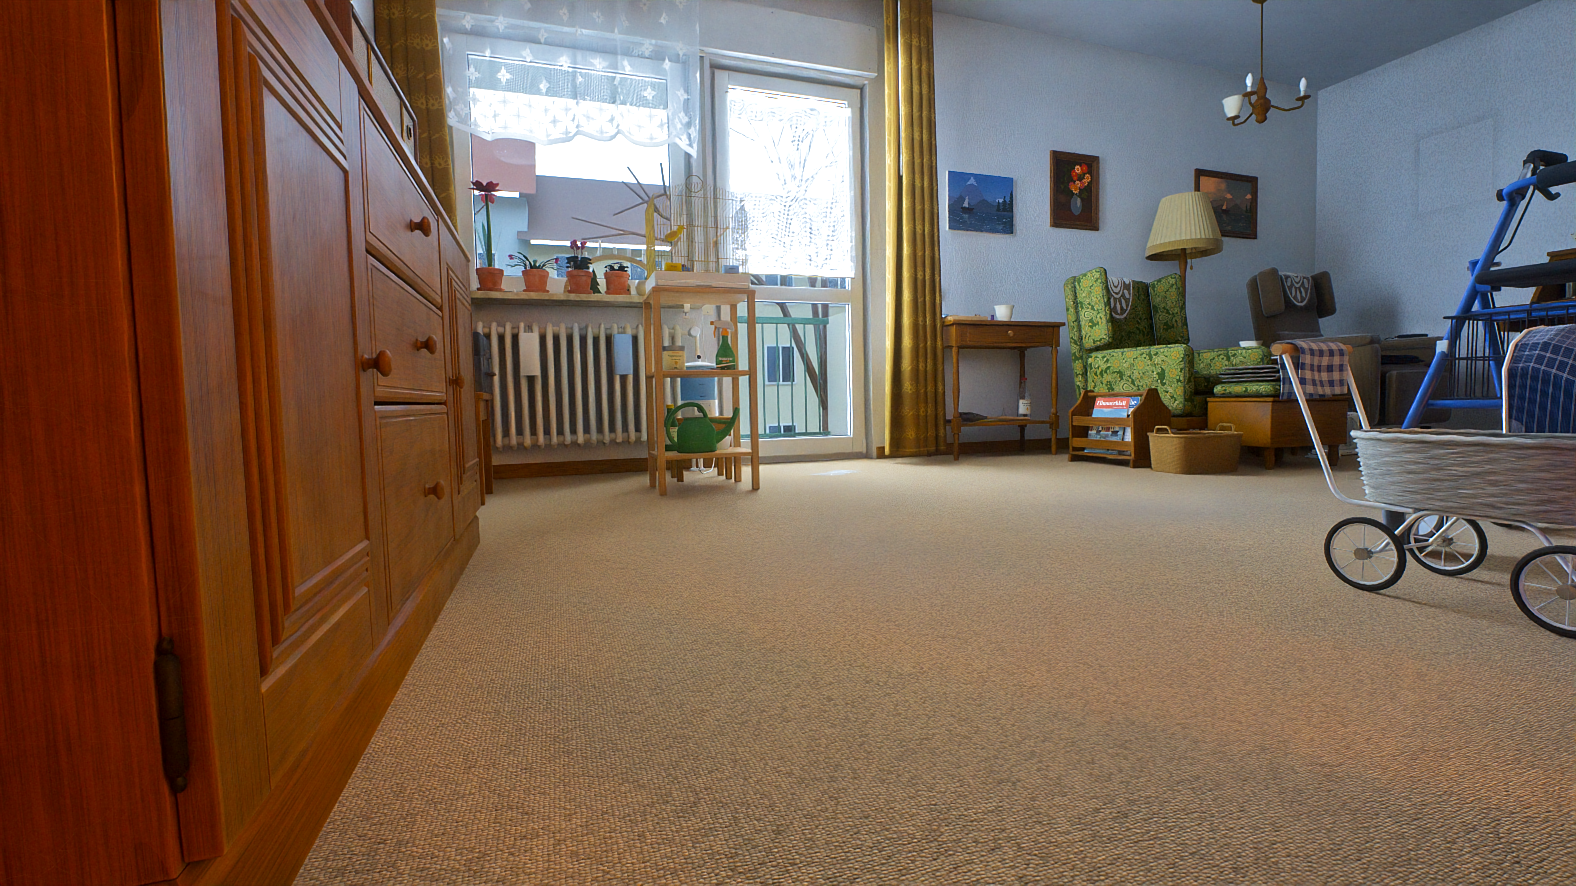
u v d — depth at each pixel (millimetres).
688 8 3346
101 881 356
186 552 366
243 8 445
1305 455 3527
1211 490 2360
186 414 364
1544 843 499
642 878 493
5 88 326
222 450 402
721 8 3401
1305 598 1117
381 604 740
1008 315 3843
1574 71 3659
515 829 553
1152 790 588
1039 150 4145
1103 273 3630
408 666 890
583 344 3315
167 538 363
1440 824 527
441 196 2760
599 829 552
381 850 528
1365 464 1179
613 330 3220
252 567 439
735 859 512
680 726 727
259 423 445
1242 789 585
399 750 684
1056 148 4187
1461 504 1041
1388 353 4027
